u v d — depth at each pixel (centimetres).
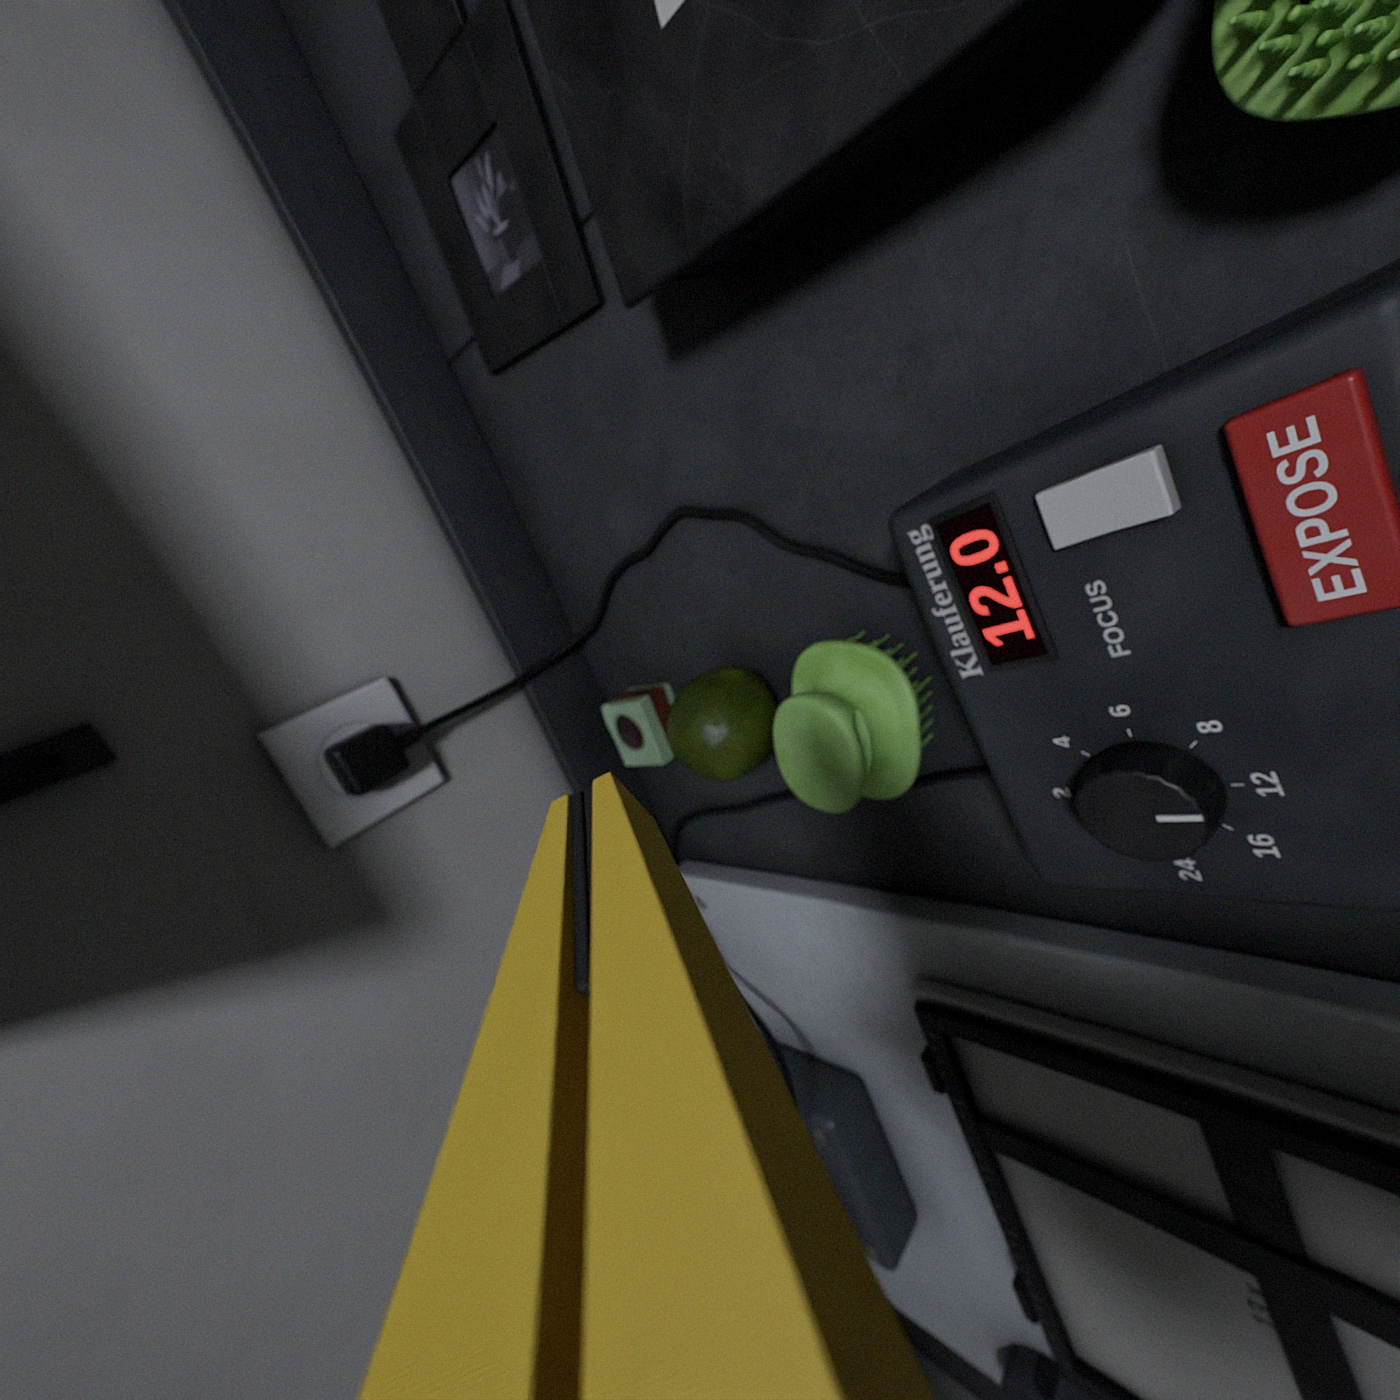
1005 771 30.6
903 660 39.1
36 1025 39.0
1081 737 27.8
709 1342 5.3
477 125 41.1
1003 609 27.2
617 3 27.2
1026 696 28.4
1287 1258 35.7
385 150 47.5
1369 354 19.1
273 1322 45.2
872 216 30.6
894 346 32.1
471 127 41.4
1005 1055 42.5
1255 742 24.3
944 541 27.4
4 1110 38.4
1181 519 22.7
